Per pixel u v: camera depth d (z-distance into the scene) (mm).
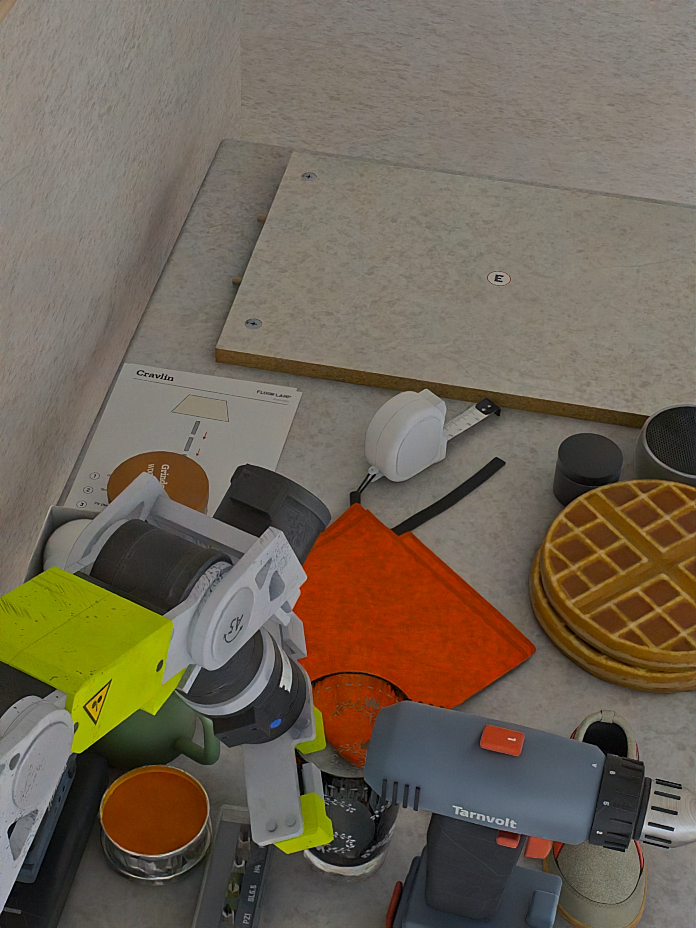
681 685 1198
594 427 1403
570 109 1825
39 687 692
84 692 698
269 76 1869
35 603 743
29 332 1289
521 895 1011
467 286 1505
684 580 1236
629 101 1805
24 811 674
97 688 708
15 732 653
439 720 914
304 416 1400
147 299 1628
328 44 1828
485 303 1489
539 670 1217
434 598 1250
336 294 1490
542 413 1413
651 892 1089
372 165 1634
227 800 1128
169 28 1547
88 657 714
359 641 1219
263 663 888
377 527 1300
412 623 1232
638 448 1345
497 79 1817
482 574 1281
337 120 1891
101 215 1429
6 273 1216
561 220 1581
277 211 1575
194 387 1418
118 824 1079
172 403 1403
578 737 1122
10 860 678
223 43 1769
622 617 1204
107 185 1432
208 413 1396
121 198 1481
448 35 1793
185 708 1121
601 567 1240
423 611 1241
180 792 1098
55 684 694
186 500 1286
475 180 1622
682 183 1861
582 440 1329
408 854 1103
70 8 1261
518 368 1428
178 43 1588
